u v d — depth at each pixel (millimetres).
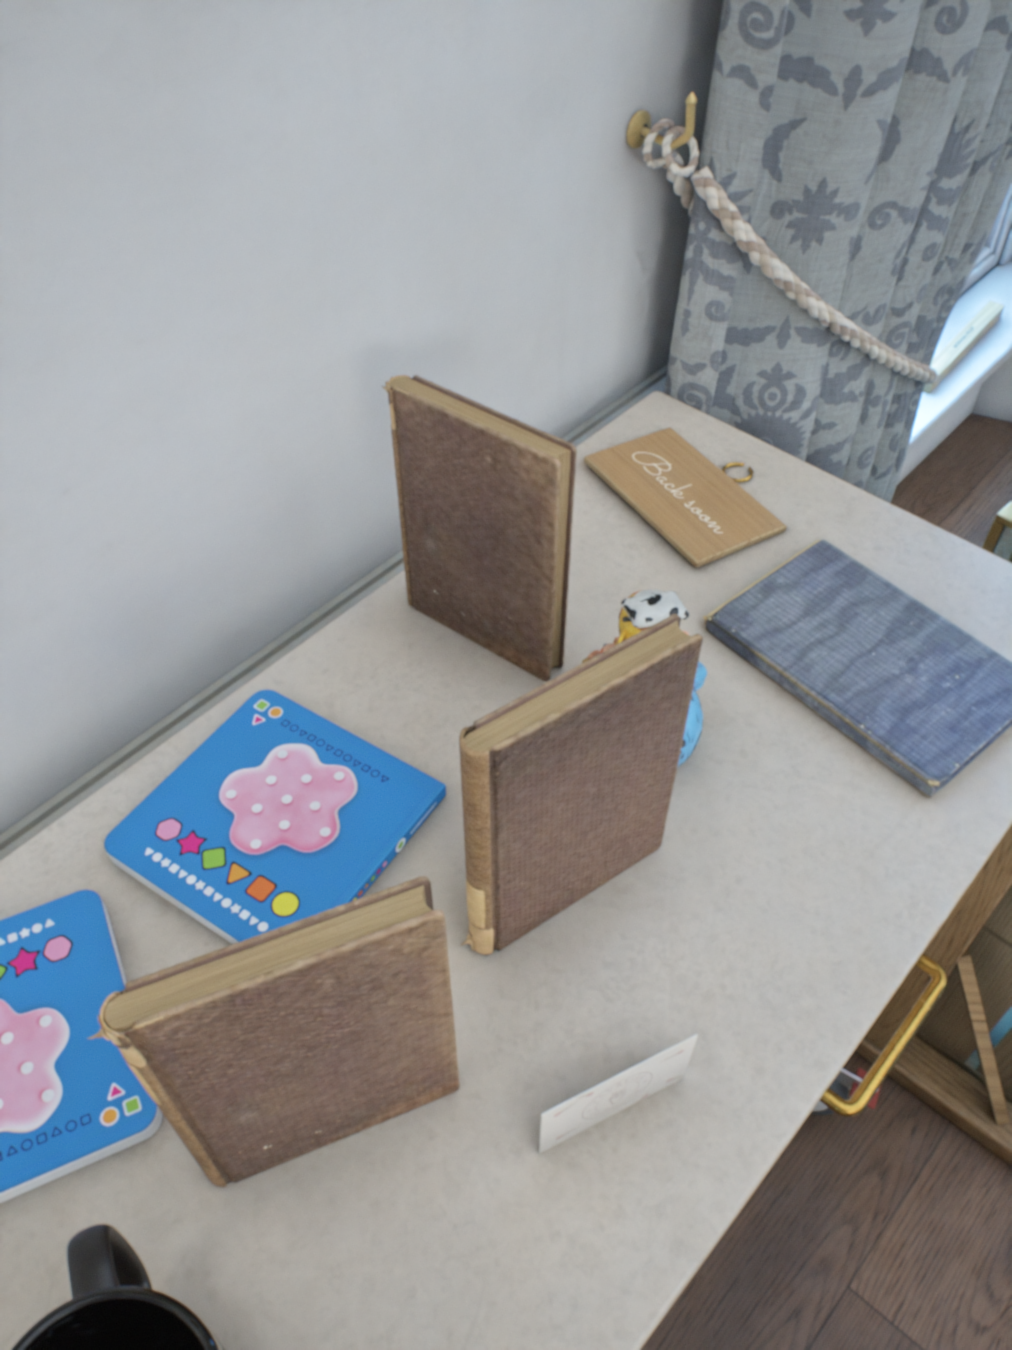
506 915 580
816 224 869
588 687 492
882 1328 1239
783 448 1031
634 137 811
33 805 702
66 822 664
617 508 859
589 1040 573
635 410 946
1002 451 2333
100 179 518
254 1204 519
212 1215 515
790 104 802
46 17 460
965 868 641
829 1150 1374
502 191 740
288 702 712
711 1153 534
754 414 1010
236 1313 487
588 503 863
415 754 699
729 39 747
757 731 710
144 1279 469
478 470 643
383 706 725
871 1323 1243
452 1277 498
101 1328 411
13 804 687
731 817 666
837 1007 584
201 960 401
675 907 625
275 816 653
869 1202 1332
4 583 596
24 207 497
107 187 523
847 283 936
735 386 997
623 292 920
